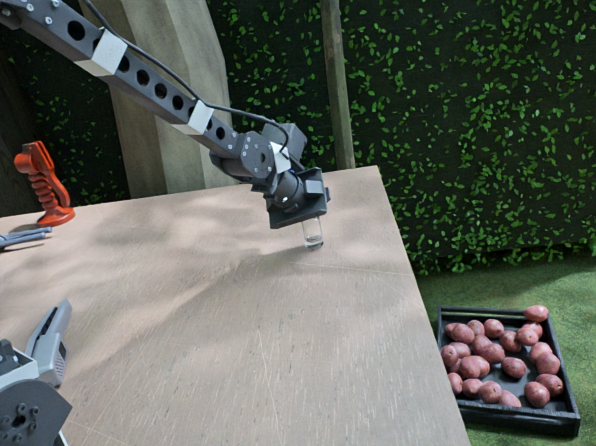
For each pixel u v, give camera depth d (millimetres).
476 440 1279
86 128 1690
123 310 794
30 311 845
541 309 1525
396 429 492
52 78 1606
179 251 963
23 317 830
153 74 496
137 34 1216
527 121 1656
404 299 690
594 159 1701
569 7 1474
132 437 543
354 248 852
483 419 1304
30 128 1925
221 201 1180
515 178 1757
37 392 405
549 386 1318
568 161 1710
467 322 1687
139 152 1367
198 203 1195
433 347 591
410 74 1575
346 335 640
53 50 1559
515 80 1591
